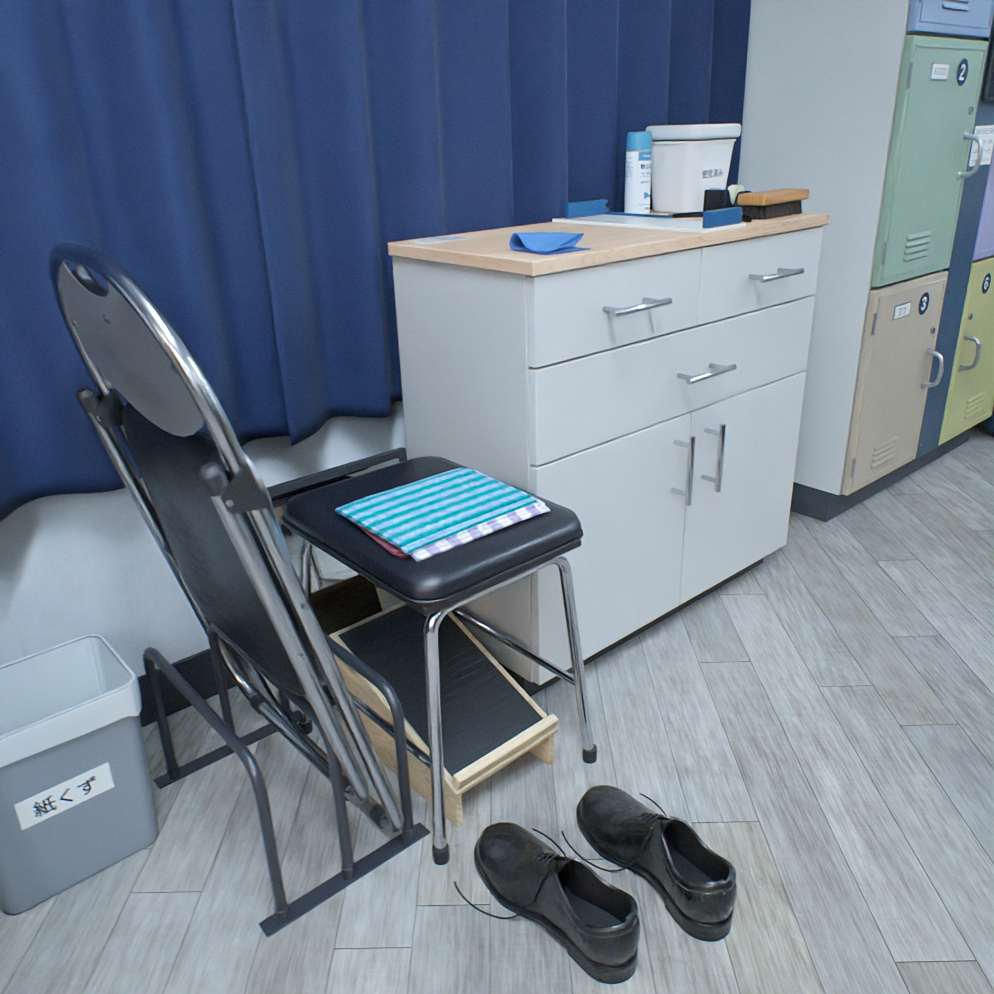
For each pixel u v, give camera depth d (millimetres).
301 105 1429
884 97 1882
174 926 1185
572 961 1117
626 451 1538
